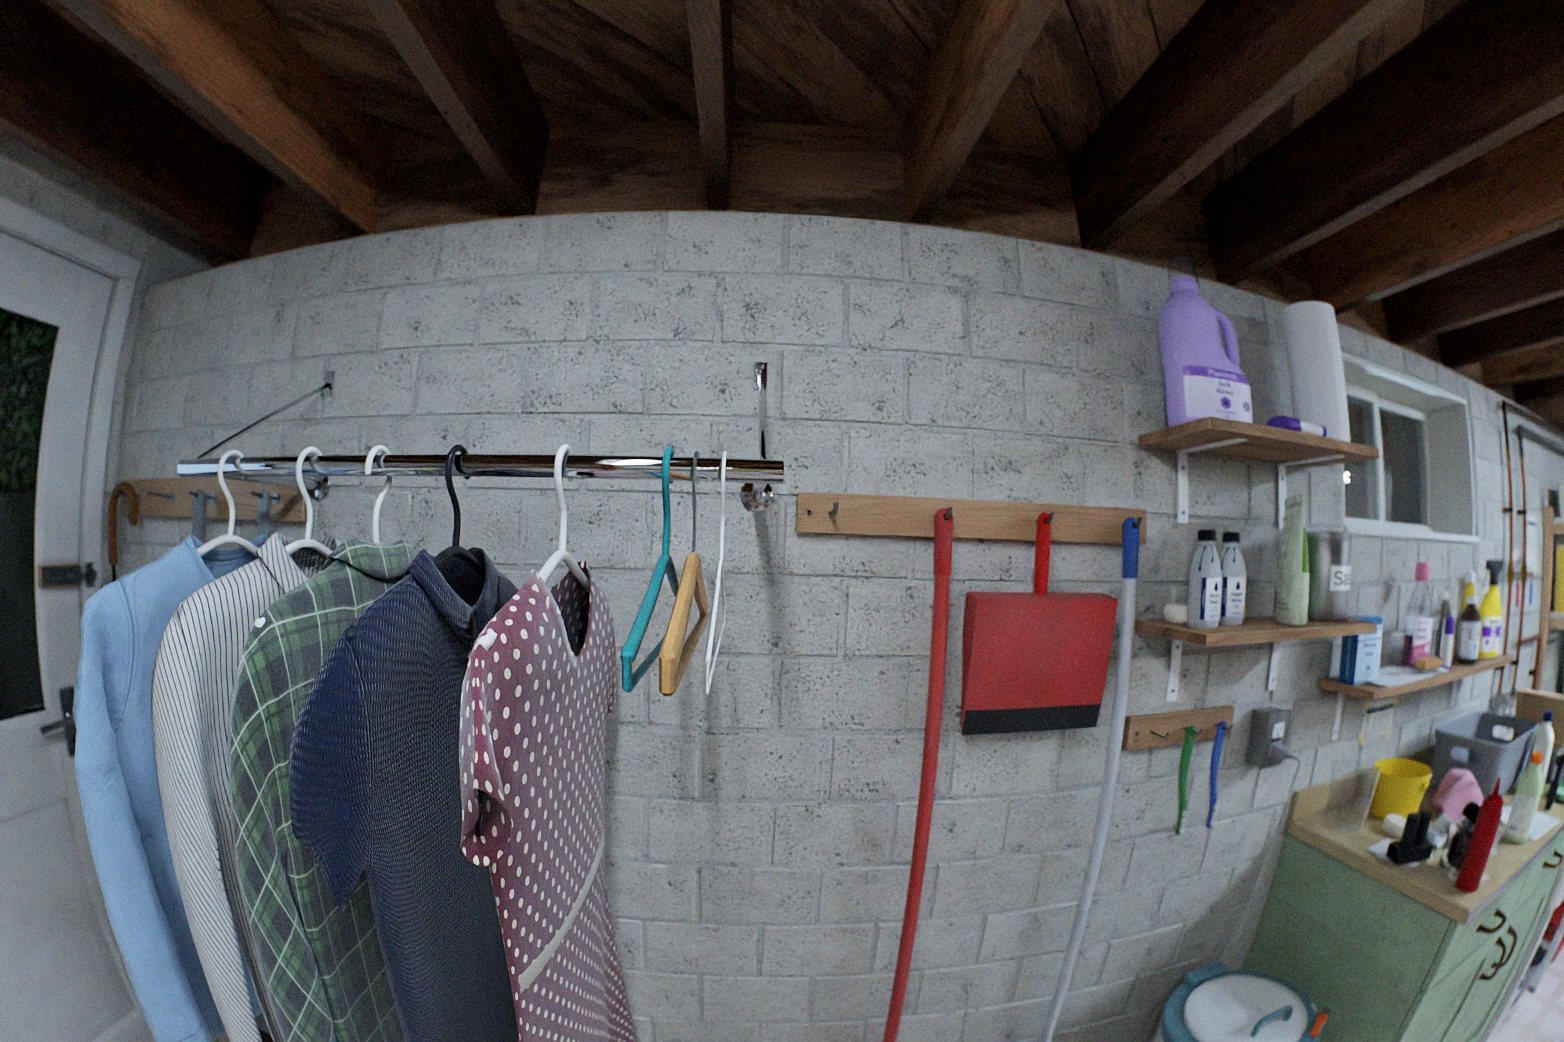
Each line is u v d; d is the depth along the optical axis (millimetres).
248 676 416
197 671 426
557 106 1110
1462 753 875
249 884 384
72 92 476
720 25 648
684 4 826
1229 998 733
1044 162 1195
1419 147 502
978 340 966
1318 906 793
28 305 617
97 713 378
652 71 1014
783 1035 949
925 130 1007
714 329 966
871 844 956
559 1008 523
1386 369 986
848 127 1191
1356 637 869
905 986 894
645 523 960
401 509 954
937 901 953
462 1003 535
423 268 961
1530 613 983
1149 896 958
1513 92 240
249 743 408
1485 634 866
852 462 963
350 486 959
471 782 394
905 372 970
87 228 724
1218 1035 650
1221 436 809
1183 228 1197
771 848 958
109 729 393
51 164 559
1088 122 1029
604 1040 698
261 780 411
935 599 913
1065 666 897
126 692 440
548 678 525
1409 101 481
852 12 832
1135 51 778
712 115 852
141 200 774
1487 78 281
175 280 957
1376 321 1202
